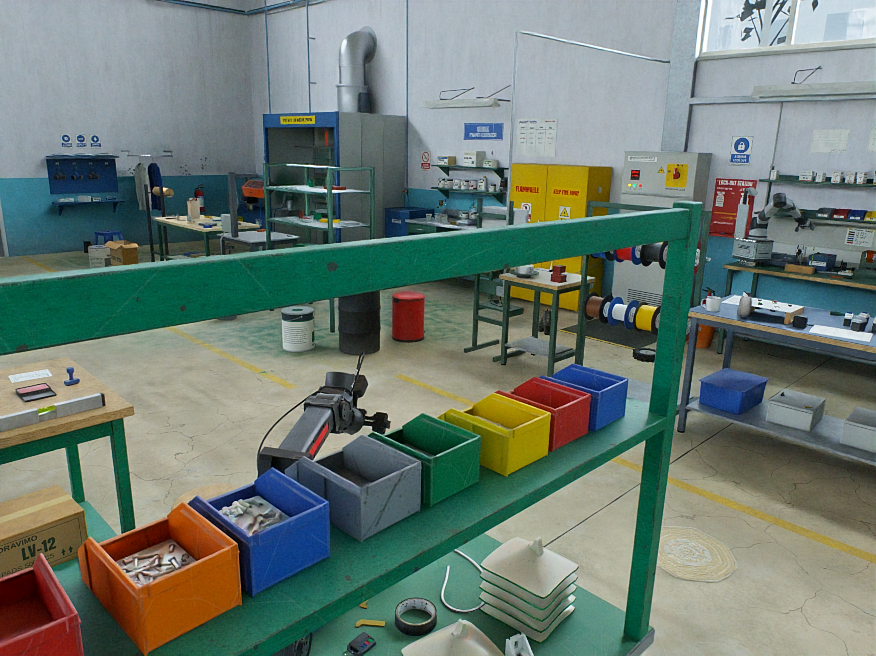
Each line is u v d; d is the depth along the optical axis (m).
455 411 1.052
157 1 11.158
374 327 5.960
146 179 11.090
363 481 0.962
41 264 9.841
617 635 1.388
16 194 10.305
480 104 7.823
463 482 0.950
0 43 9.772
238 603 0.705
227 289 0.558
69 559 2.691
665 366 1.217
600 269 7.744
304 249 0.611
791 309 3.996
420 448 1.054
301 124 9.505
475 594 1.505
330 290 0.634
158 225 9.043
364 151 9.349
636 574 1.343
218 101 12.242
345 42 9.827
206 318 0.550
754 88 5.695
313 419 1.239
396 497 0.856
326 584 0.745
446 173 9.288
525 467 1.028
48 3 10.086
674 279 1.175
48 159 10.497
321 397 1.321
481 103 7.832
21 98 10.094
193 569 0.653
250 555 0.707
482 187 8.717
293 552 0.749
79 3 10.371
